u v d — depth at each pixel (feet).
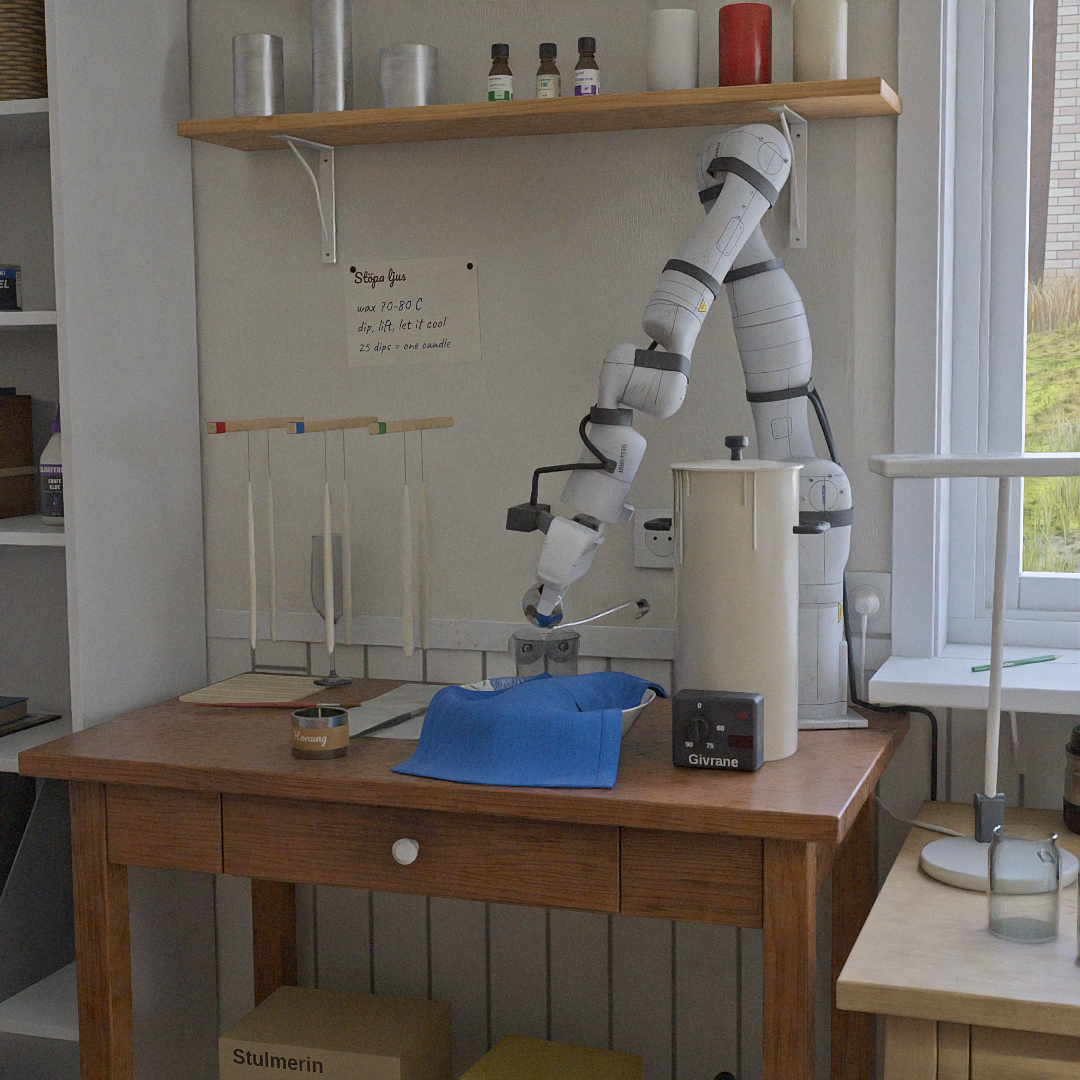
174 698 7.846
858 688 7.568
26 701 8.651
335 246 8.144
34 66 7.693
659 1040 8.045
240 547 8.518
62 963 8.630
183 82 8.266
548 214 7.819
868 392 7.423
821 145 7.384
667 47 7.087
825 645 7.084
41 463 7.936
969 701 6.797
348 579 7.624
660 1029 8.038
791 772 6.331
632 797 5.989
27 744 8.106
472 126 7.457
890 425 7.407
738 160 6.745
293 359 8.318
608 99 7.002
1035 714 7.327
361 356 8.191
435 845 6.397
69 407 7.461
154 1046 8.233
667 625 7.829
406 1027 7.559
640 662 7.889
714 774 6.311
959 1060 5.362
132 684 7.973
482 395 8.014
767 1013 6.018
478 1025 8.349
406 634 7.343
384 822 6.458
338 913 8.543
